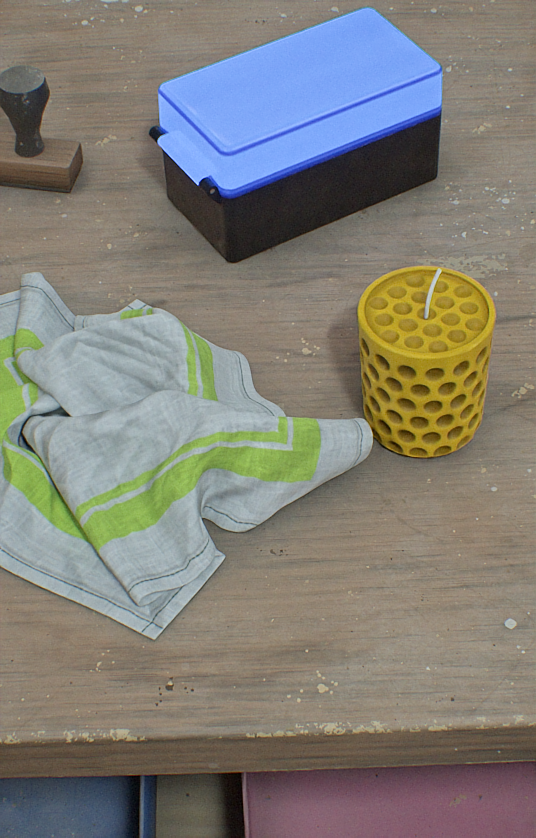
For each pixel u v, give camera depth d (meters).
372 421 1.104
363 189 1.238
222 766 1.004
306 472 1.067
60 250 1.234
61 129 1.316
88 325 1.154
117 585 1.049
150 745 0.991
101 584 1.049
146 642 1.025
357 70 1.210
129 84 1.348
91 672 1.013
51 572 1.056
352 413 1.132
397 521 1.076
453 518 1.076
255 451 1.049
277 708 0.994
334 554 1.062
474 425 1.103
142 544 1.054
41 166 1.258
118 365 1.121
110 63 1.365
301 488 1.073
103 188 1.273
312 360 1.162
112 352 1.118
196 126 1.179
